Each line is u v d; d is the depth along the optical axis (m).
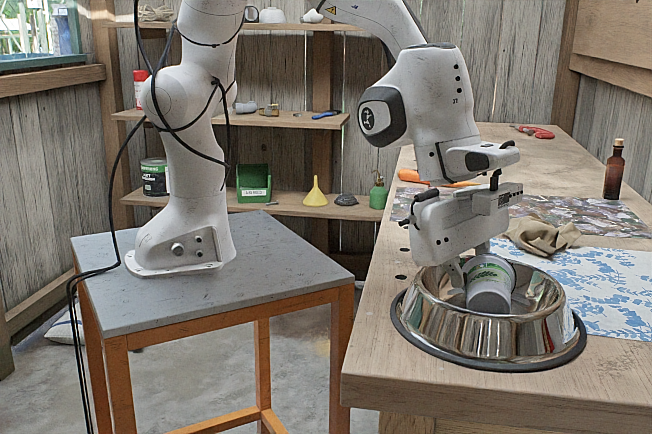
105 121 2.804
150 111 1.006
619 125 1.855
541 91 2.494
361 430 1.898
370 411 1.991
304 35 2.596
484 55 2.488
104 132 2.824
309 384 2.135
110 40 2.686
